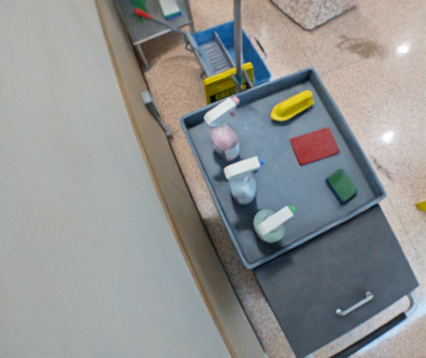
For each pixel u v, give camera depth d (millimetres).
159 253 584
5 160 215
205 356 530
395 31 2277
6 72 256
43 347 168
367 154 1960
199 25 2104
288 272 835
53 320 194
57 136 339
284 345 1611
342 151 958
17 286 173
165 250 641
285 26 2170
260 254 853
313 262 849
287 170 925
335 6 2053
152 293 440
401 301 1733
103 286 302
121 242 415
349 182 900
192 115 881
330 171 937
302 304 815
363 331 1668
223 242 1731
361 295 836
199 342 543
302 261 847
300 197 907
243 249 853
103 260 332
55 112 357
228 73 1096
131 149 738
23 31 321
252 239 862
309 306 816
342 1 2049
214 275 1179
